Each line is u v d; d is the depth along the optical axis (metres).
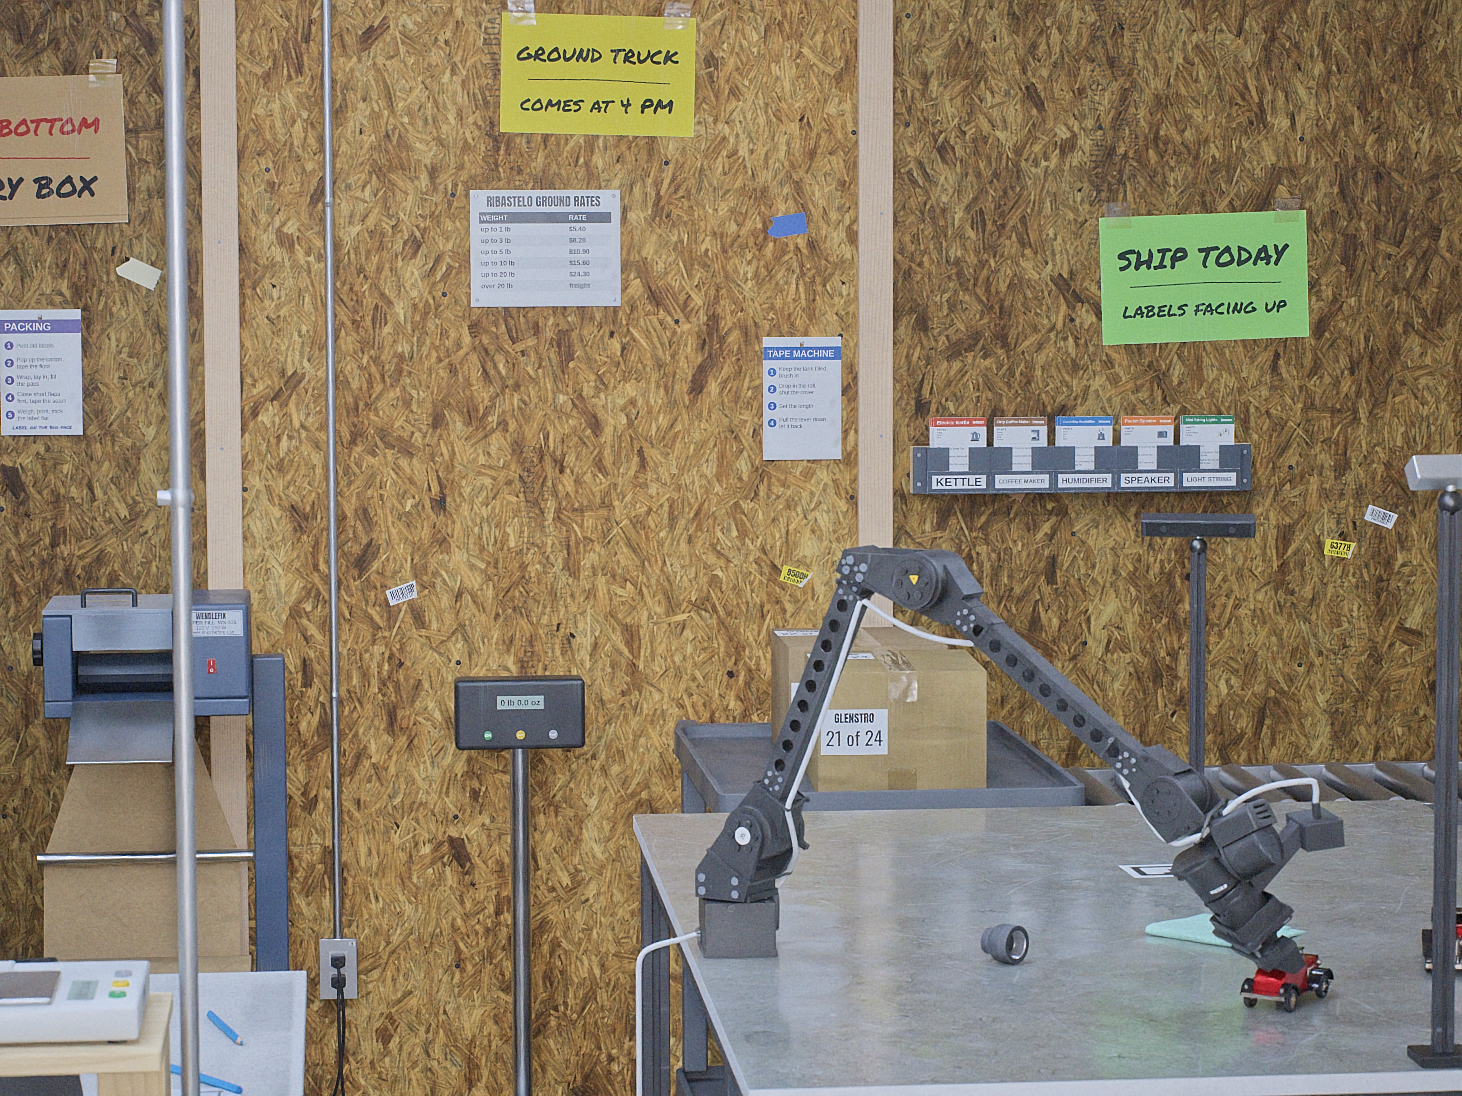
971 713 6.091
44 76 6.720
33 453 6.782
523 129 6.826
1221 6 6.950
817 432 6.933
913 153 6.911
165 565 6.826
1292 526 7.052
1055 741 7.038
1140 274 6.976
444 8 6.793
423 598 6.883
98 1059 3.181
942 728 6.090
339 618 6.870
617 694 6.939
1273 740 7.085
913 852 5.182
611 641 6.929
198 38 6.750
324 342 6.822
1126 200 6.963
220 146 6.752
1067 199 6.950
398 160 6.808
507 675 6.913
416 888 6.929
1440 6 6.996
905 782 6.095
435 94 6.805
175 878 6.833
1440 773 3.851
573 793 6.946
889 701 6.081
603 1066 6.998
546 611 6.911
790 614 6.961
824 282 6.914
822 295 6.916
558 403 6.879
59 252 6.756
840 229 6.908
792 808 4.420
